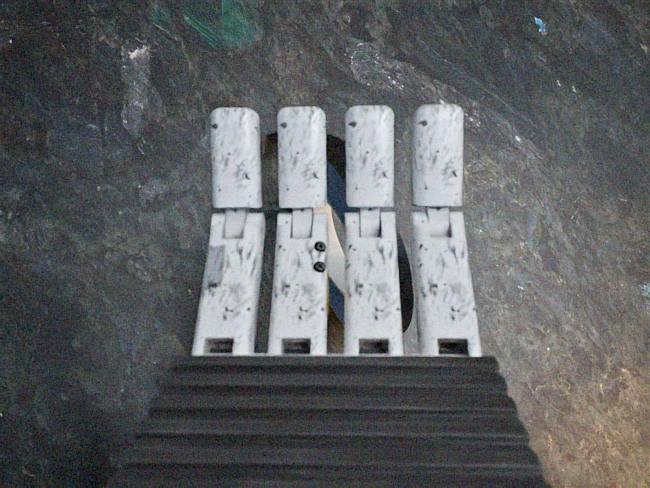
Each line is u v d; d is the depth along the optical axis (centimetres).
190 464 9.1
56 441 26.0
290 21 34.8
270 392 11.0
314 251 15.1
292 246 15.2
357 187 15.4
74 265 28.2
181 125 31.4
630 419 33.0
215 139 15.5
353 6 36.2
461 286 14.3
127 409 27.0
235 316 14.2
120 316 28.0
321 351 13.7
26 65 30.3
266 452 9.3
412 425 9.8
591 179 37.0
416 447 9.5
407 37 36.5
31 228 28.2
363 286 14.4
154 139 30.8
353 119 15.2
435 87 36.0
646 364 34.3
